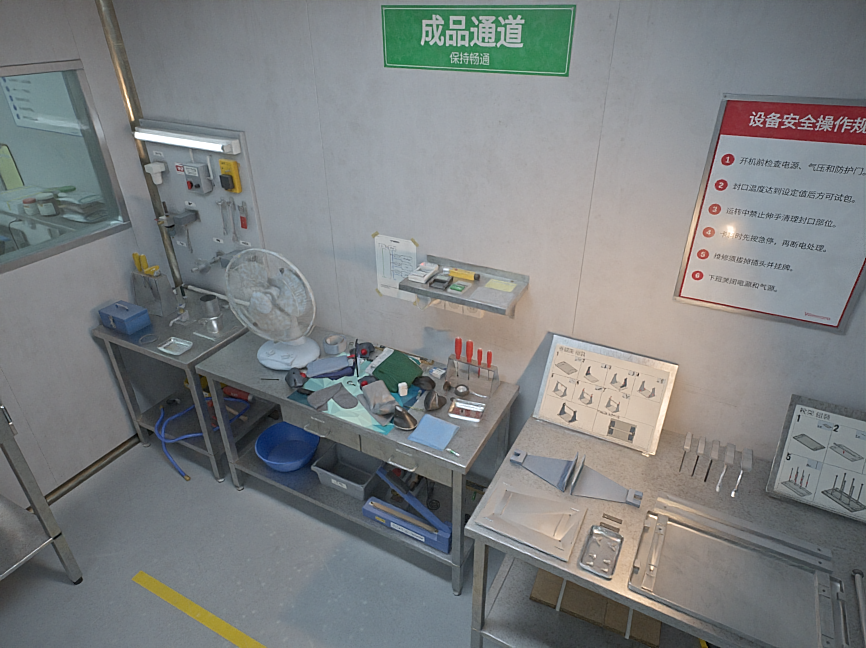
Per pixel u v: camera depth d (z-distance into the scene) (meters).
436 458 2.063
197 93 2.611
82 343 2.904
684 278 1.924
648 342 2.100
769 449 2.066
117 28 2.662
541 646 2.014
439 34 1.949
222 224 2.897
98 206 3.178
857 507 1.797
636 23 1.664
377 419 2.229
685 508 1.837
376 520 2.537
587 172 1.923
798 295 1.782
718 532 1.758
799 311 1.801
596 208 1.964
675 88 1.690
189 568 2.587
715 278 1.876
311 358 2.567
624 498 1.875
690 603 1.560
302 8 2.159
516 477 1.966
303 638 2.302
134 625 2.363
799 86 1.552
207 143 2.581
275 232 2.782
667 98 1.712
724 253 1.828
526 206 2.085
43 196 3.198
